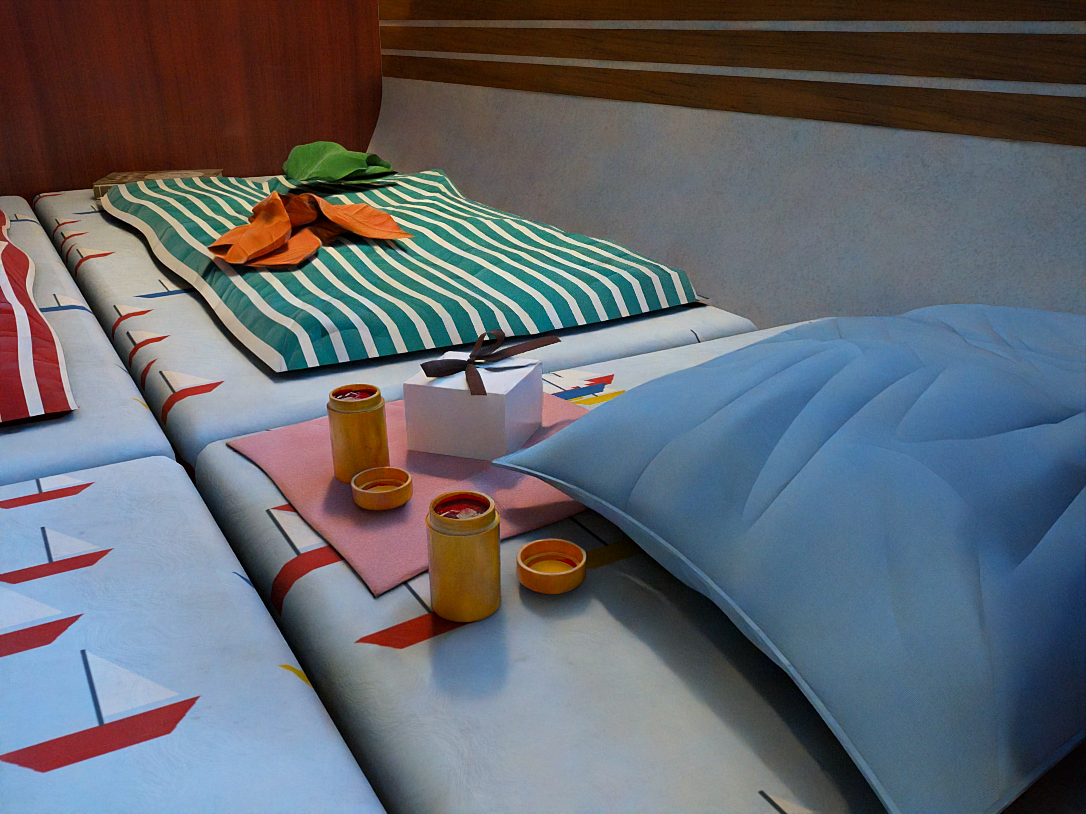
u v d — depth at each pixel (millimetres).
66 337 976
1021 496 423
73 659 483
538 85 1650
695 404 530
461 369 708
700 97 1346
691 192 1372
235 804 397
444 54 1886
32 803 393
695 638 497
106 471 691
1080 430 455
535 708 447
